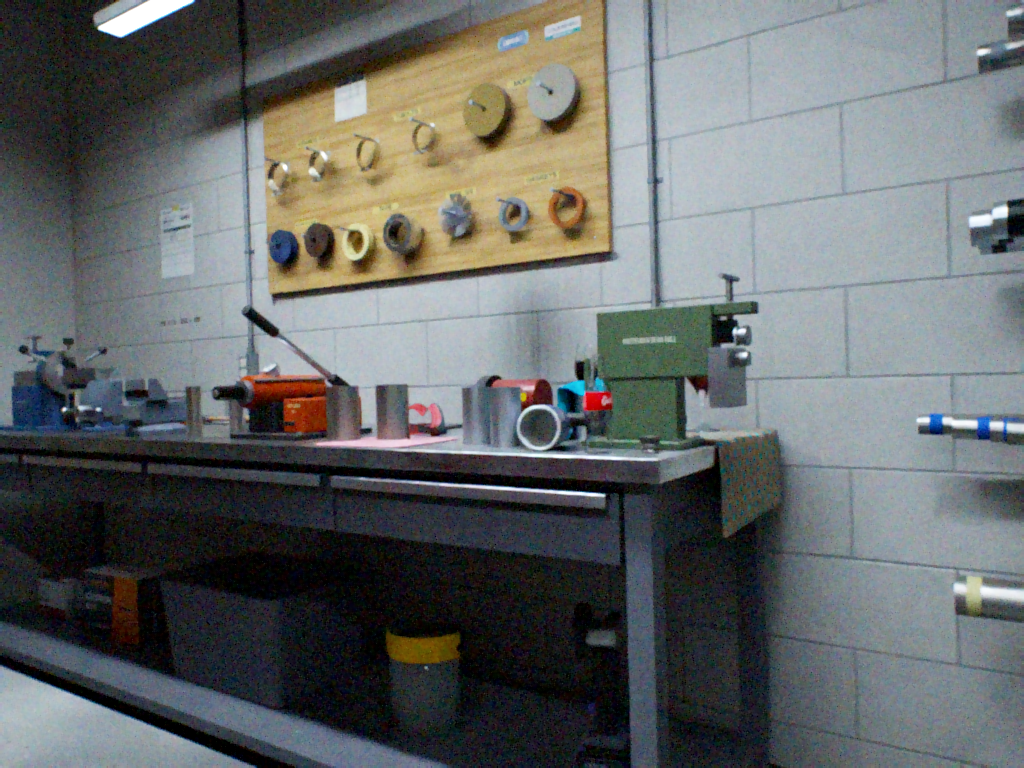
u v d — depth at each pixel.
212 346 3.059
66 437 2.332
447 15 2.367
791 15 1.807
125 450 2.154
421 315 2.457
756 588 1.789
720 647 1.943
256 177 2.884
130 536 3.422
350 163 2.582
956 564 1.650
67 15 3.599
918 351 1.679
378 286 2.556
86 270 3.567
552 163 2.150
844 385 1.765
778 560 1.858
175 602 2.289
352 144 2.574
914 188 1.675
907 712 1.711
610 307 2.087
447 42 2.342
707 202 1.931
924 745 1.694
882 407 1.722
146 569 2.771
